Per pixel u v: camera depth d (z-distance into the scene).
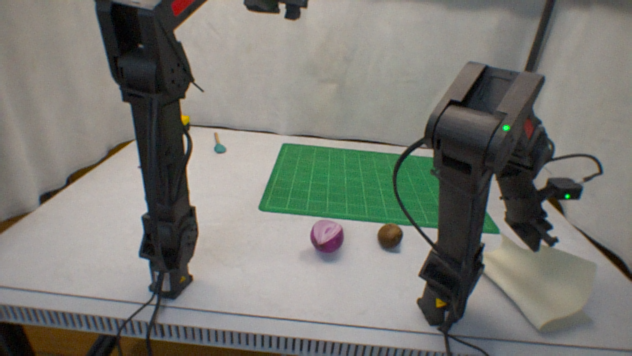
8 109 0.690
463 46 1.173
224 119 1.335
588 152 0.890
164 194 0.498
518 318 0.606
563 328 0.593
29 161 0.780
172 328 0.550
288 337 0.543
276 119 1.307
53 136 0.830
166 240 0.552
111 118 1.076
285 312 0.578
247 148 1.179
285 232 0.776
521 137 0.466
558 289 0.637
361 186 0.997
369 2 1.132
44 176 0.823
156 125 0.427
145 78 0.436
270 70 1.238
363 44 1.191
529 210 0.626
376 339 0.549
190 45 1.217
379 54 1.199
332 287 0.638
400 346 0.541
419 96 1.246
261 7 0.707
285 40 1.177
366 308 0.600
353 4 1.130
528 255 0.720
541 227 0.614
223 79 1.262
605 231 0.825
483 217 0.481
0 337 0.650
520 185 0.607
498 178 0.615
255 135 1.293
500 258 0.750
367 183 1.016
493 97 0.403
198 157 1.084
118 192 0.865
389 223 0.767
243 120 1.320
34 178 0.800
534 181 1.115
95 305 0.560
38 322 0.566
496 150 0.354
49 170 0.828
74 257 0.649
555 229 0.879
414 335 0.561
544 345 0.562
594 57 0.906
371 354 0.556
